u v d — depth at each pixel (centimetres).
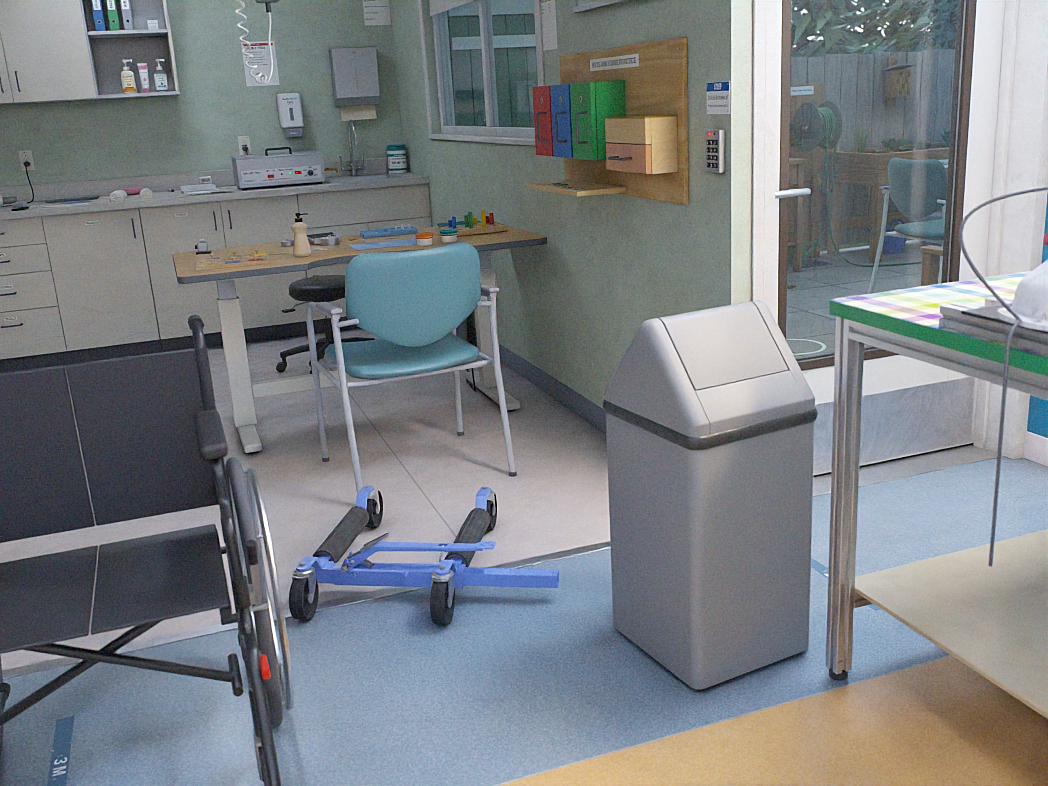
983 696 225.1
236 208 584.5
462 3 514.4
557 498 349.3
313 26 630.8
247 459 407.1
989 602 218.5
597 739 218.2
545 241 425.8
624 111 348.0
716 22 289.4
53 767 219.6
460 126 557.8
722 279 307.6
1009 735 211.5
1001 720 216.5
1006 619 211.3
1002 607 216.1
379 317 343.7
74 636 175.3
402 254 337.5
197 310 591.1
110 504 211.9
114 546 210.7
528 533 322.8
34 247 553.4
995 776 199.5
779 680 235.7
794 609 239.5
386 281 338.8
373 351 376.9
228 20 613.4
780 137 315.0
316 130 646.8
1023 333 167.1
